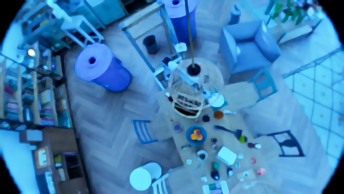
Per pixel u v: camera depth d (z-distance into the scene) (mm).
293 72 2632
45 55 3220
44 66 3037
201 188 1769
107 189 2680
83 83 3389
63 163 2380
